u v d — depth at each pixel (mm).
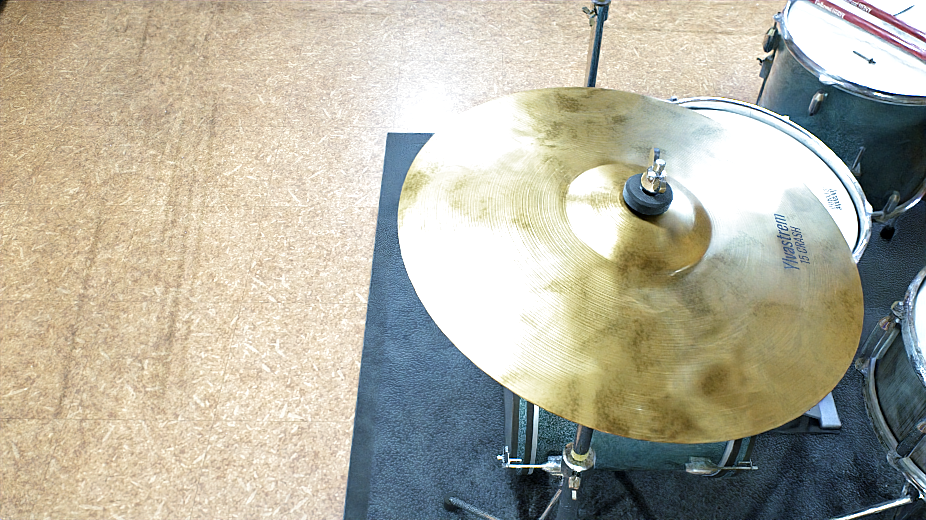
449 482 1613
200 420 1708
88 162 2205
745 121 1005
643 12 2650
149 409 1725
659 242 629
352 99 2372
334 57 2500
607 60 2488
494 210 651
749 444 1334
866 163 1538
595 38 1628
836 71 1461
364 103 2361
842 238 705
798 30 1540
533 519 1565
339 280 1945
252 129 2290
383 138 2265
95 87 2409
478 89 2401
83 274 1958
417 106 2352
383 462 1641
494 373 567
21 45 2541
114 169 2188
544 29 2591
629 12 2650
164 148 2240
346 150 2234
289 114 2330
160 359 1804
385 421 1699
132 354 1813
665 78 2432
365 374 1771
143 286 1935
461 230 638
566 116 747
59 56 2505
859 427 1689
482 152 701
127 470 1637
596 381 567
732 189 703
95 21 2622
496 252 624
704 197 685
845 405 1722
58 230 2048
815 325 627
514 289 604
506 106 755
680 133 753
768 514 1571
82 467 1641
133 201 2112
